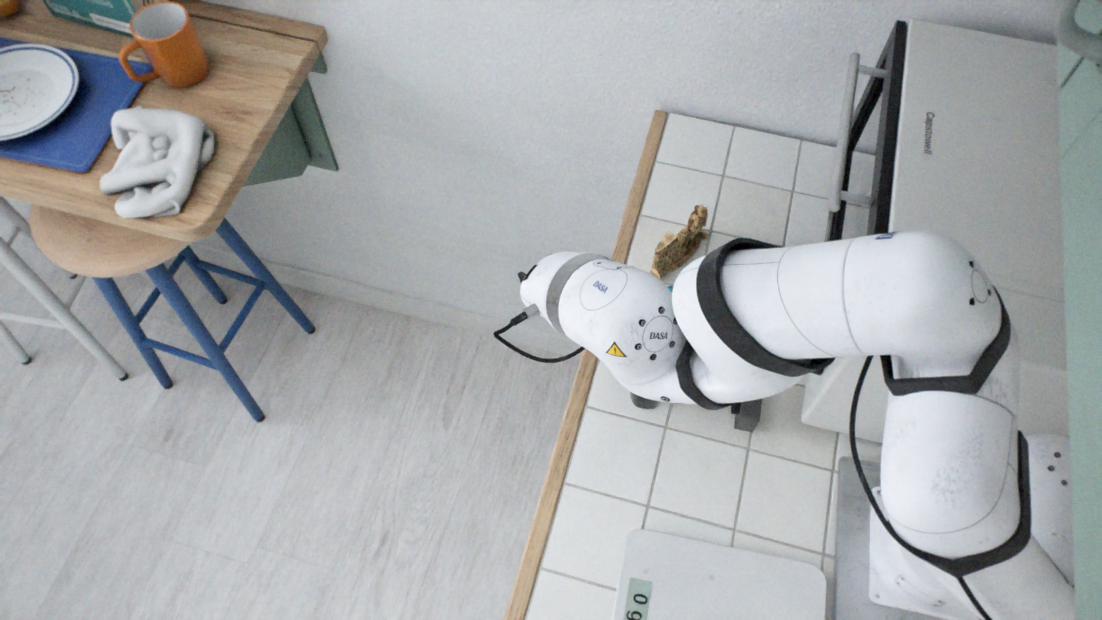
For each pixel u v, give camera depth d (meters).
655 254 1.053
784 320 0.541
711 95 1.199
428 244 1.783
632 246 1.115
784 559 0.889
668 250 1.045
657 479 0.952
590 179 1.440
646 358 0.636
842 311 0.516
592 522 0.927
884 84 0.951
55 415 1.951
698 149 1.199
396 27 1.257
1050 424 0.817
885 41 1.042
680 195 1.157
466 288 1.904
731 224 1.133
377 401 1.973
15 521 1.826
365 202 1.708
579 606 0.882
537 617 0.876
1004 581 0.530
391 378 2.003
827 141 1.213
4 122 1.181
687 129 1.218
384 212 1.721
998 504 0.495
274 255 2.033
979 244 0.809
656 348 0.634
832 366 0.866
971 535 0.499
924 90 0.911
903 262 0.494
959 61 0.934
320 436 1.928
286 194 1.768
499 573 1.774
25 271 1.650
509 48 1.230
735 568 0.884
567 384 1.998
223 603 1.741
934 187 0.844
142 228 1.127
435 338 2.059
